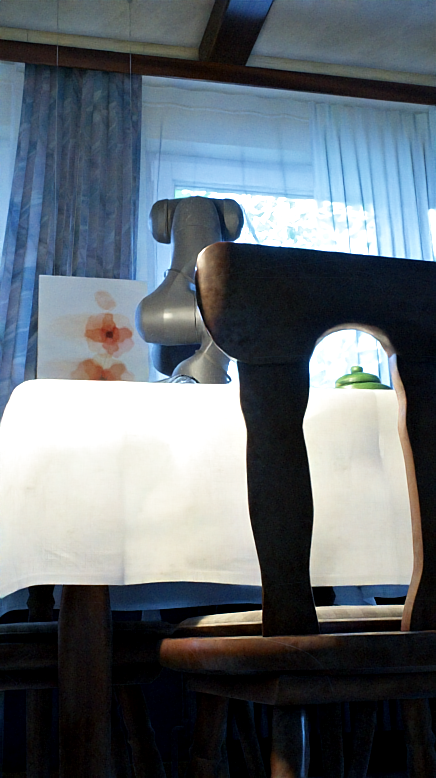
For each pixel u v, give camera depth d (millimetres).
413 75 3830
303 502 844
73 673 1043
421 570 847
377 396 1147
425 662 817
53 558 982
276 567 840
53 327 2935
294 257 867
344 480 1093
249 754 1967
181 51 3610
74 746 1024
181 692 2964
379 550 1072
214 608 2346
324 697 834
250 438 857
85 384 1069
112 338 2969
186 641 926
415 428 860
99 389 1067
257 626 884
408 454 863
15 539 970
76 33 3519
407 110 3641
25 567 965
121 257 3135
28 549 974
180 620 3024
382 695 852
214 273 881
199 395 1090
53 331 2932
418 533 854
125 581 1002
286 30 3541
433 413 867
